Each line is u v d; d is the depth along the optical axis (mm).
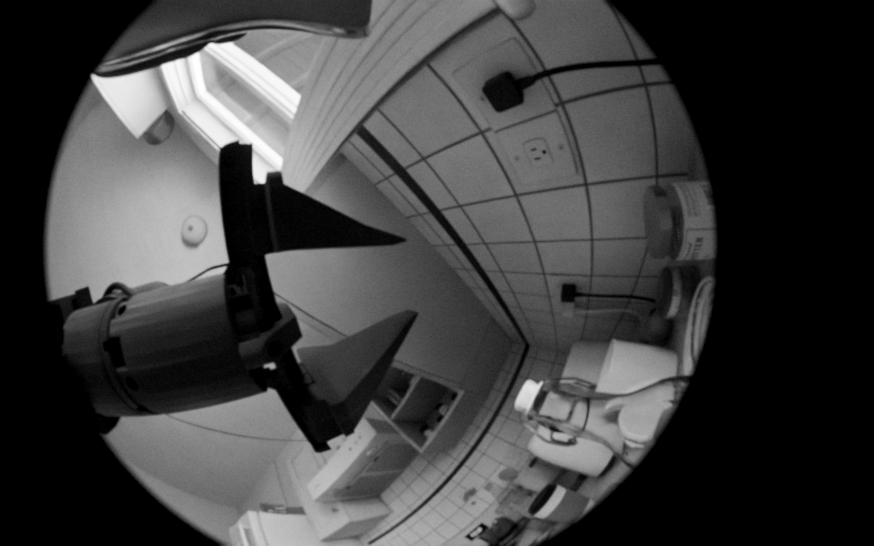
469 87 156
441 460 617
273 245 69
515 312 555
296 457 818
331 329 368
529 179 204
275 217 57
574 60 64
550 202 212
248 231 73
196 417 885
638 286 155
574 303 310
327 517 356
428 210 397
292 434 1380
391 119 257
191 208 1094
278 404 1368
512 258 362
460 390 634
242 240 75
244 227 72
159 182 902
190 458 633
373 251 420
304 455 806
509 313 585
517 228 292
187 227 1002
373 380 84
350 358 95
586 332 371
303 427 79
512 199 254
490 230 340
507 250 353
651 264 115
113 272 621
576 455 88
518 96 116
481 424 655
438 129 233
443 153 263
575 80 80
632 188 100
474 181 273
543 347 674
